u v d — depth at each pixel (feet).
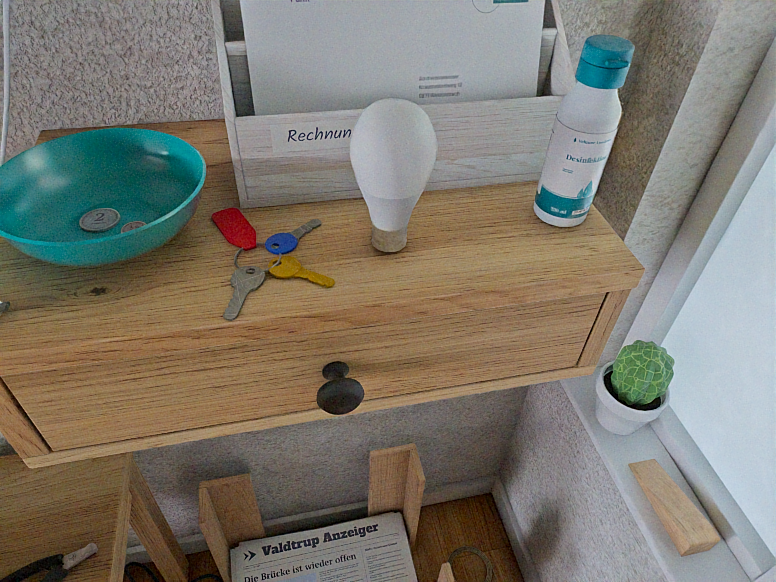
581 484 2.853
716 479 2.333
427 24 1.399
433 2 1.379
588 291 1.361
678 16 1.820
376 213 1.254
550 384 3.055
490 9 1.416
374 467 3.304
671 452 2.488
